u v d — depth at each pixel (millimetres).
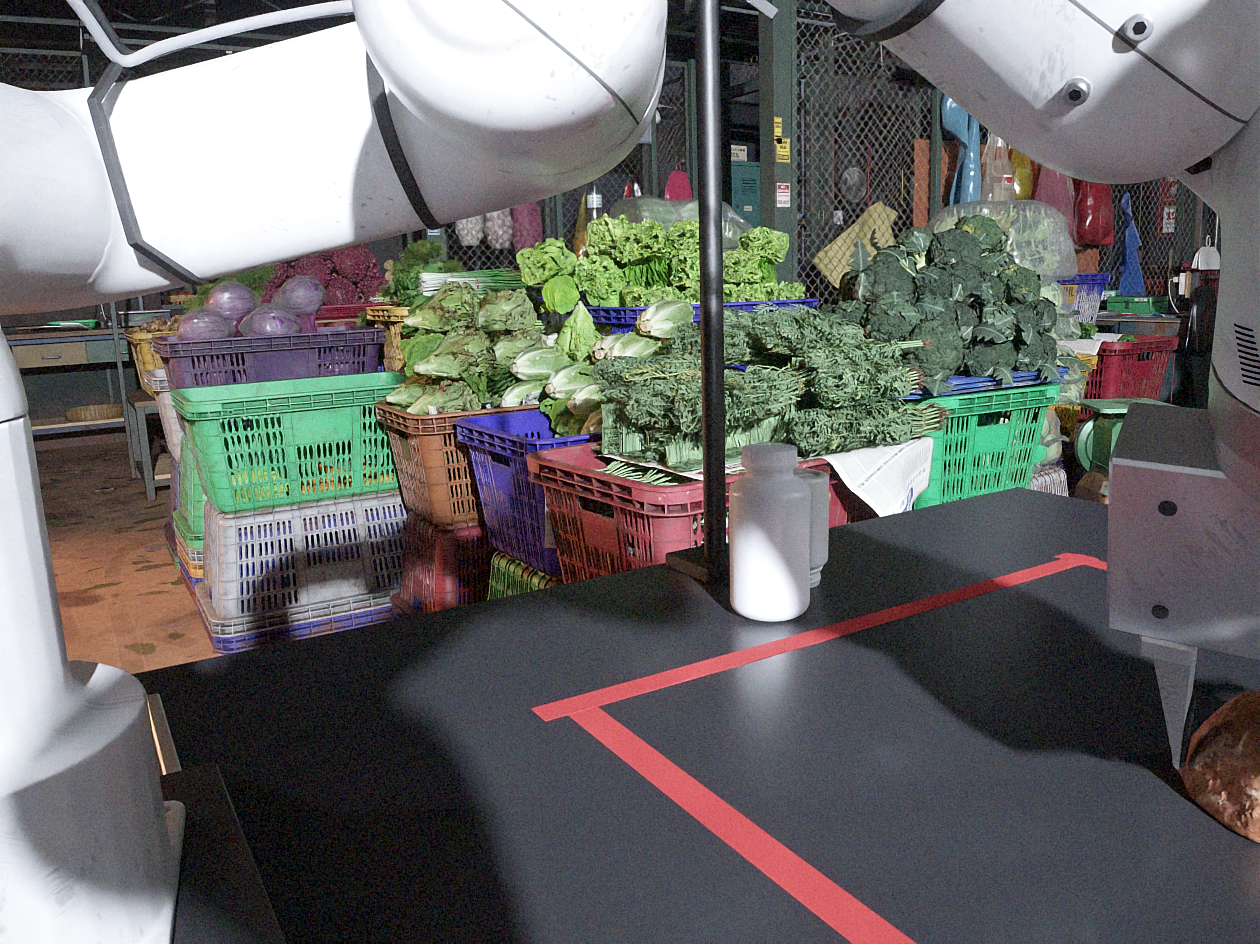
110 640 2760
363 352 3411
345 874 385
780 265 4196
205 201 347
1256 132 251
